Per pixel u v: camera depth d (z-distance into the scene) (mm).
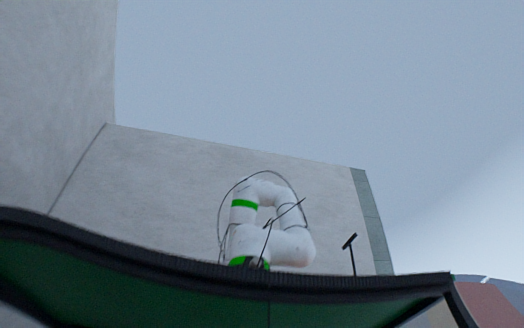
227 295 713
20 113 1613
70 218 2206
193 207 2736
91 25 2288
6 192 1605
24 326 1491
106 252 665
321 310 890
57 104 2083
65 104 2235
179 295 830
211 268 709
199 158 3296
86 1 2053
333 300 739
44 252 760
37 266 841
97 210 2387
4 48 1423
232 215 1281
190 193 2864
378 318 1024
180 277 702
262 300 728
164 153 3228
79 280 880
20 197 1738
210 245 2449
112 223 2336
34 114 1765
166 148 3302
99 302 1023
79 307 1128
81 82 2464
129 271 670
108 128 3338
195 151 3375
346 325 1045
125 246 684
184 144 3429
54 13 1718
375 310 942
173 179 2955
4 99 1473
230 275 708
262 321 962
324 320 971
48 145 2049
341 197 3295
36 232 645
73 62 2179
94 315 1191
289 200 1289
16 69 1513
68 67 2114
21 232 631
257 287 734
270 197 1338
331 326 1037
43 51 1704
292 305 848
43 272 874
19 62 1524
